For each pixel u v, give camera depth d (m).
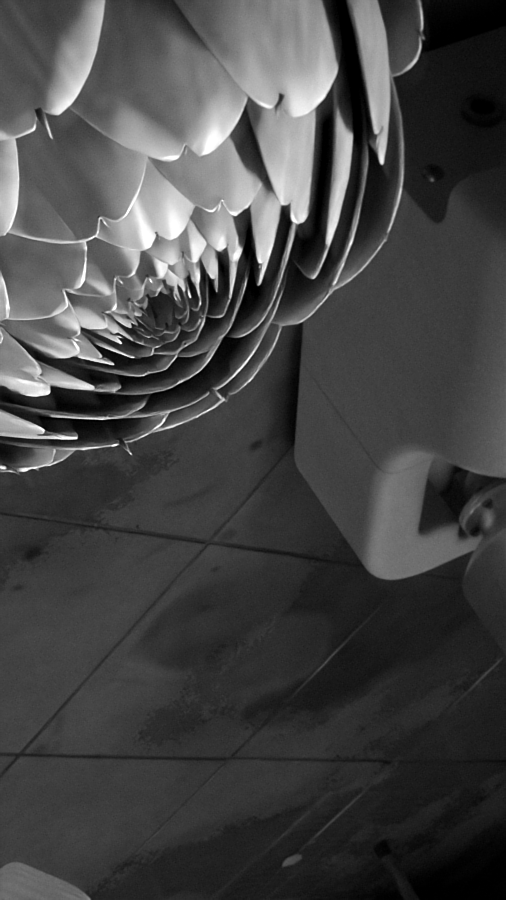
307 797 2.668
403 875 2.914
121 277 0.190
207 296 0.197
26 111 0.174
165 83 0.179
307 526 2.056
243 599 2.122
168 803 2.473
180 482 1.879
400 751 2.688
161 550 1.963
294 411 1.867
